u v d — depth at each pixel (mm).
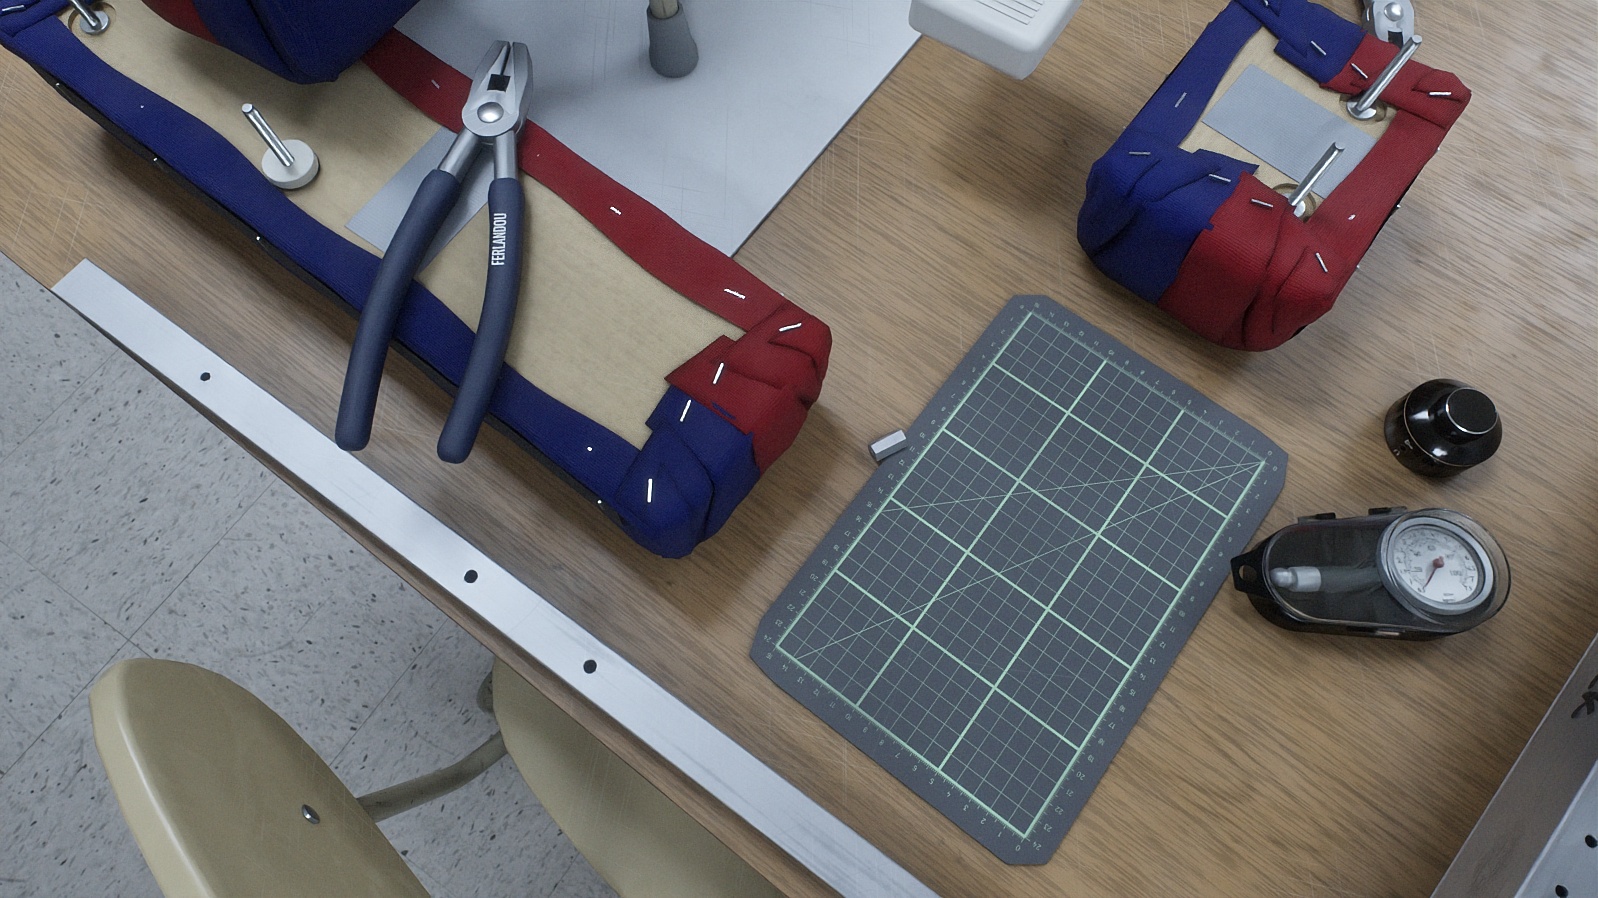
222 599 1259
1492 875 429
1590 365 571
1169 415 556
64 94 553
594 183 506
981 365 565
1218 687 509
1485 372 569
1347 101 532
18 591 1261
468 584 497
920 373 566
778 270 588
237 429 524
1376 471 549
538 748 795
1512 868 421
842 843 458
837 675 506
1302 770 495
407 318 479
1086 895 475
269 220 496
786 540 532
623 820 778
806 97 626
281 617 1252
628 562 528
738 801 464
